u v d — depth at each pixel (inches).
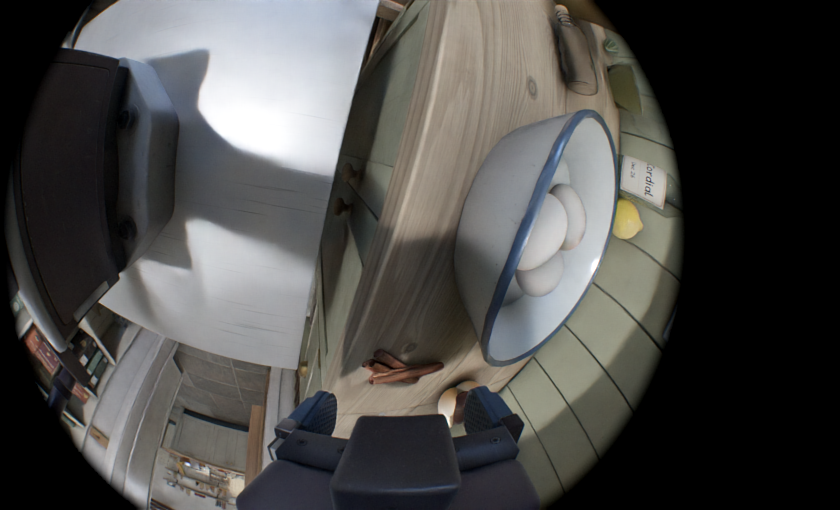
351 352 6.21
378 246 5.55
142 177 4.51
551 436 4.65
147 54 3.77
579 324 7.45
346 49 5.40
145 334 41.22
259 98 5.78
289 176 6.97
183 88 5.02
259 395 67.07
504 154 3.36
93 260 3.28
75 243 2.44
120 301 8.08
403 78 8.37
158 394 37.92
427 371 6.53
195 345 9.78
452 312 6.08
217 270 8.01
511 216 2.70
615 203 2.69
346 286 12.79
